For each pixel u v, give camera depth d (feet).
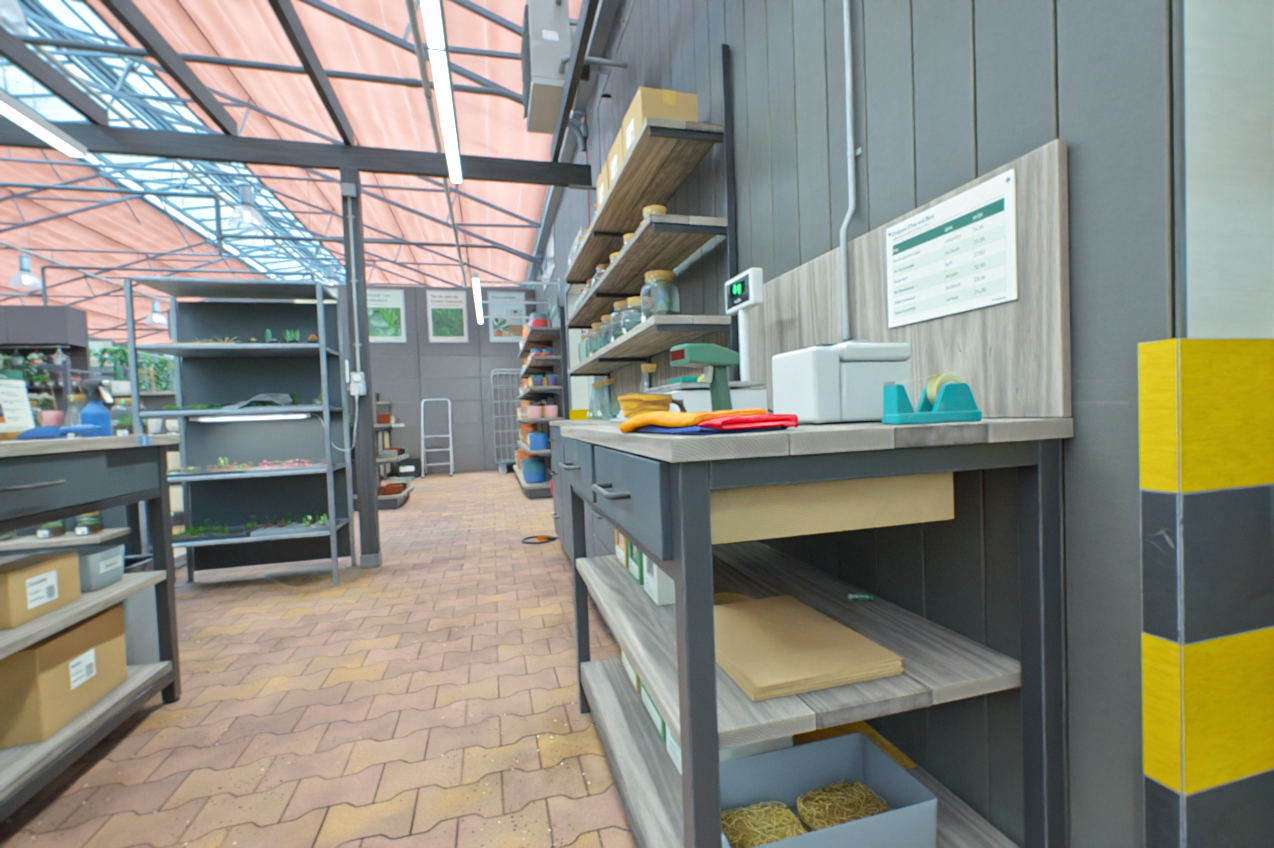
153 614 6.923
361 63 18.820
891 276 3.807
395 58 17.978
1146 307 2.426
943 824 3.255
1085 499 2.714
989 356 3.107
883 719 4.246
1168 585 2.381
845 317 4.239
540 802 4.337
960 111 3.314
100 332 54.959
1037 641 2.796
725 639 3.264
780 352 5.332
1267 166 2.437
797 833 3.049
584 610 5.578
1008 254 2.950
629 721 4.469
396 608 8.984
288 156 11.066
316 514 11.599
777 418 2.475
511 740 5.185
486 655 7.070
